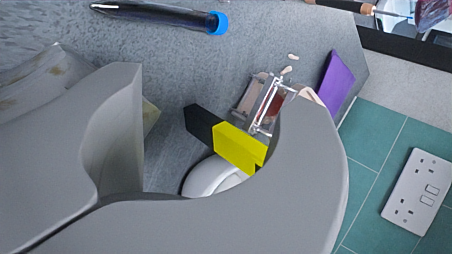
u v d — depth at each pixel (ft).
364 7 1.058
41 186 0.166
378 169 1.786
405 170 1.704
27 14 0.499
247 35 1.028
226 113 1.076
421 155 1.720
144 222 0.167
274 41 1.158
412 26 13.296
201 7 0.844
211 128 0.832
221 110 1.050
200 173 0.946
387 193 1.695
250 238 0.187
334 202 0.235
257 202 0.214
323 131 0.338
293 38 1.254
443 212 1.533
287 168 0.253
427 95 1.960
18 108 0.458
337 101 1.726
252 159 0.744
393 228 1.580
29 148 0.185
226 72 1.007
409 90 2.022
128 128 0.331
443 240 1.440
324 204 0.230
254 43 1.070
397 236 1.548
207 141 0.873
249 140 0.784
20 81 0.473
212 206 0.200
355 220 1.671
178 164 0.969
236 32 0.983
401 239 1.531
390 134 1.877
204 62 0.918
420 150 1.737
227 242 0.179
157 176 0.908
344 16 1.560
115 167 0.306
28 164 0.176
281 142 0.284
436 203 1.550
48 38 0.524
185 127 0.943
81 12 0.560
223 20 0.836
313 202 0.228
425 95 1.965
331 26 1.484
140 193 0.228
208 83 0.960
